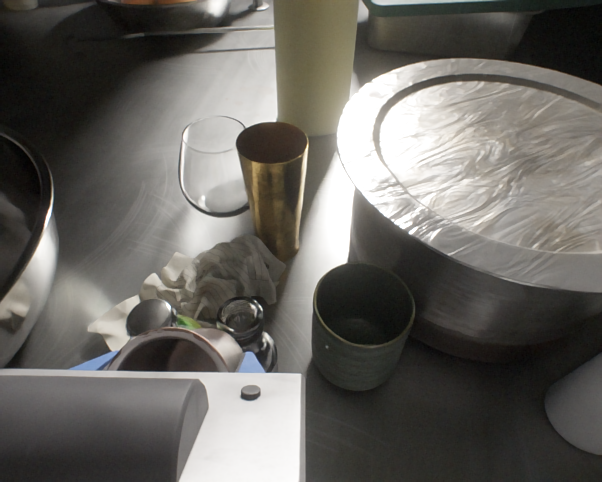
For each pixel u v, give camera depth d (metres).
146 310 0.240
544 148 0.365
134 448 0.091
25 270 0.336
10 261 0.457
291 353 0.400
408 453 0.344
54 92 0.704
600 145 0.370
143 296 0.436
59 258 0.471
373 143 0.357
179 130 0.638
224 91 0.716
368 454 0.343
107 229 0.501
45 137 0.620
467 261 0.271
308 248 0.488
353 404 0.370
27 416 0.094
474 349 0.372
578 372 0.337
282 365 0.392
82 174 0.566
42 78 0.734
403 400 0.373
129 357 0.172
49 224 0.385
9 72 0.744
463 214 0.310
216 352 0.169
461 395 0.377
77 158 0.589
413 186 0.329
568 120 0.396
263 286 0.422
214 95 0.706
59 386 0.102
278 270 0.432
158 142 0.617
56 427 0.093
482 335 0.353
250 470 0.096
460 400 0.374
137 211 0.522
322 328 0.319
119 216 0.516
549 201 0.321
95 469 0.089
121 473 0.089
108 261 0.469
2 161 0.464
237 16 0.927
